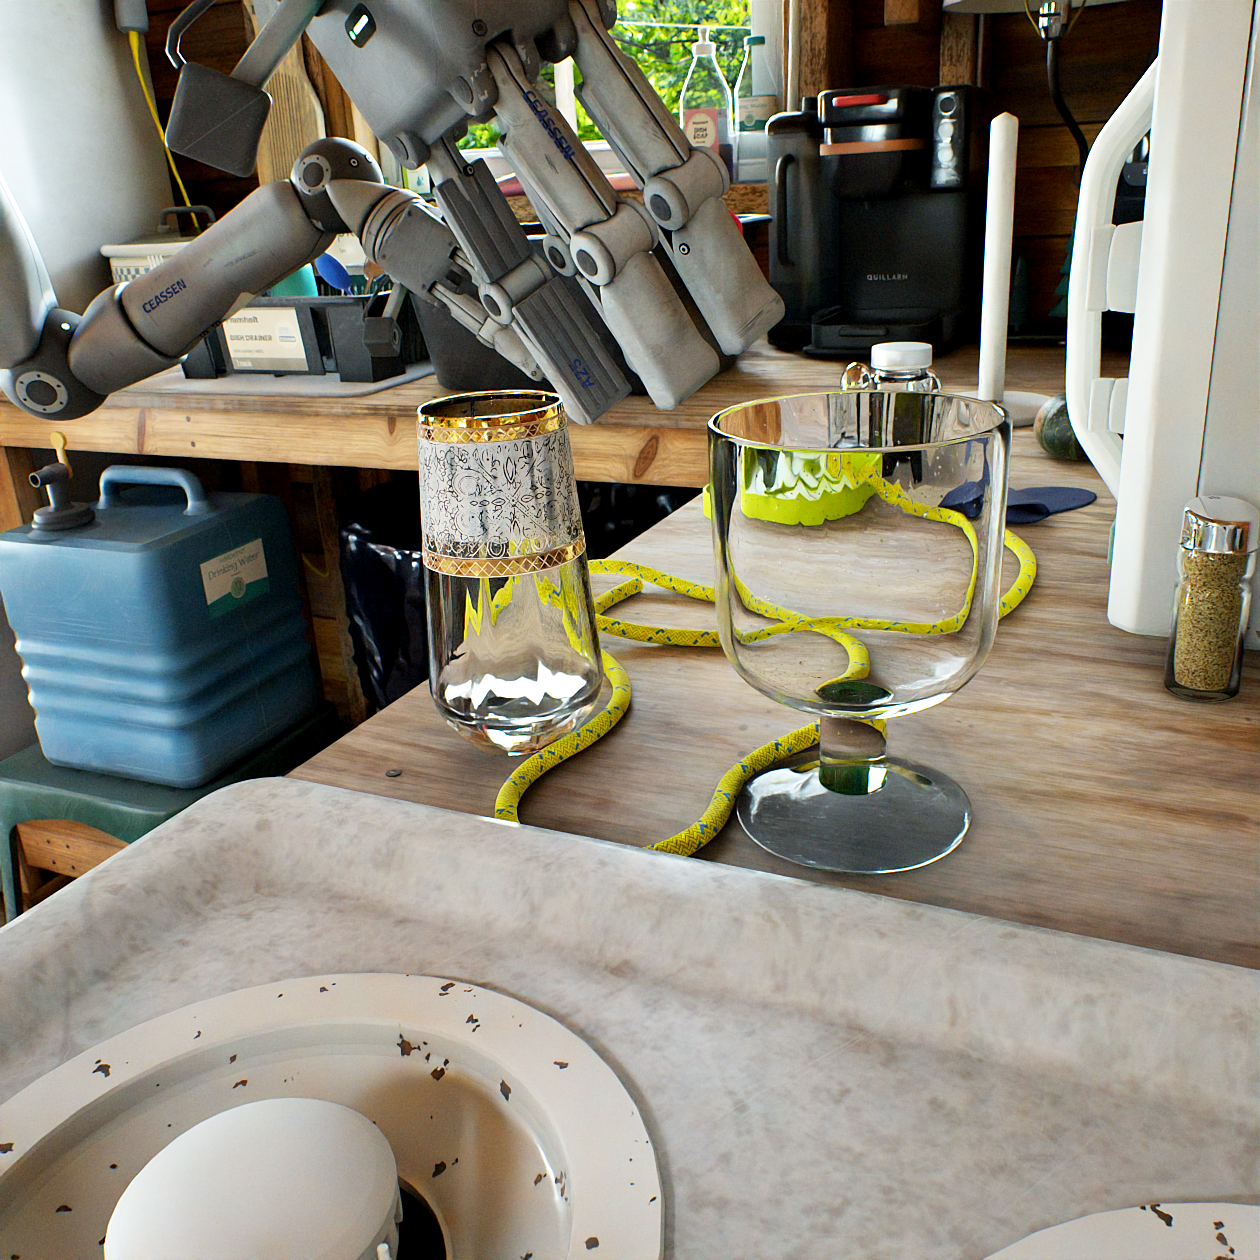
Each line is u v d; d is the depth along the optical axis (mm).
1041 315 1853
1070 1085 306
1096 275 587
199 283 985
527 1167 306
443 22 310
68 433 1672
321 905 402
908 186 1472
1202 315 518
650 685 594
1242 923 388
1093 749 505
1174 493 548
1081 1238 259
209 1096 335
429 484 487
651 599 712
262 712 1676
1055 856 431
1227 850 428
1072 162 1761
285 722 1725
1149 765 489
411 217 910
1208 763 488
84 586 1514
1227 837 436
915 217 1563
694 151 347
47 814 1636
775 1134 296
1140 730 519
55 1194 305
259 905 404
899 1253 262
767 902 363
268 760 1686
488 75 319
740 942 355
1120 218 1386
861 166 1437
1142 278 532
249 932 389
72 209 2033
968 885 417
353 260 2027
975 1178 280
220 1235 257
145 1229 261
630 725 552
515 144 328
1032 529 798
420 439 487
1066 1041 315
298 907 401
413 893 400
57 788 1621
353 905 400
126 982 368
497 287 392
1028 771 491
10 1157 299
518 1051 325
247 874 415
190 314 1001
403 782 513
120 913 383
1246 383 520
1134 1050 309
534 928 379
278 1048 343
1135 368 545
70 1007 356
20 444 1722
